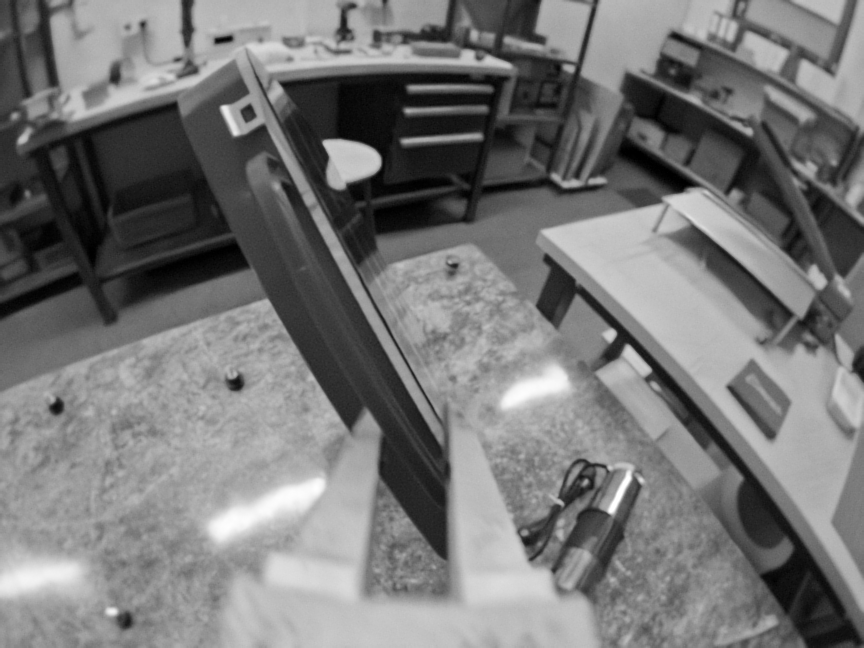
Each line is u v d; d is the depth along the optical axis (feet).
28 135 2.390
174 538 1.074
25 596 0.697
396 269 2.179
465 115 5.430
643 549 1.244
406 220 6.946
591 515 1.196
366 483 0.363
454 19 6.355
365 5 5.318
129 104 2.966
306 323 0.488
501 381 1.747
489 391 1.703
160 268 5.403
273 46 3.810
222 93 0.417
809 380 1.549
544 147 8.689
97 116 2.819
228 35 4.042
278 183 0.387
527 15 6.557
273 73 3.649
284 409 1.513
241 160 0.439
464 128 5.595
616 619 1.052
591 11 5.675
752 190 9.195
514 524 1.304
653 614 1.054
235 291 5.273
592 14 5.692
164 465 1.249
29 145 2.467
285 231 0.357
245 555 1.098
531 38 6.718
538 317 2.059
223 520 1.165
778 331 1.801
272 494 1.269
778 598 1.895
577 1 5.374
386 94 4.857
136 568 0.957
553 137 8.399
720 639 0.921
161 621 0.859
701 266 2.065
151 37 4.035
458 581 0.269
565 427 1.614
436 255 2.309
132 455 1.240
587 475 1.380
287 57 3.957
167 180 5.182
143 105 3.070
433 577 1.147
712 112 7.524
